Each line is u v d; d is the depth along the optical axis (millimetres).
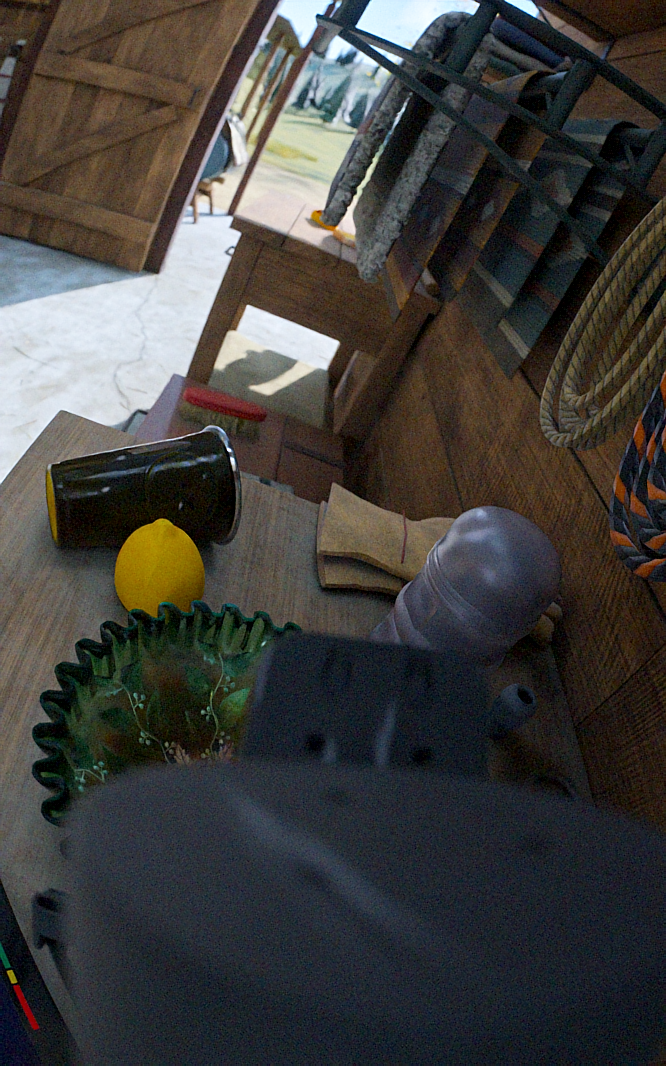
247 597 474
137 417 2030
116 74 2317
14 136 2463
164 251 3133
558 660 589
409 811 60
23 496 441
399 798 65
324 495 1343
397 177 714
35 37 2126
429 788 71
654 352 348
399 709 112
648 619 484
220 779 64
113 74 2314
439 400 1226
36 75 2256
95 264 2984
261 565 510
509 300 713
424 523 602
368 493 1486
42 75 2263
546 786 444
